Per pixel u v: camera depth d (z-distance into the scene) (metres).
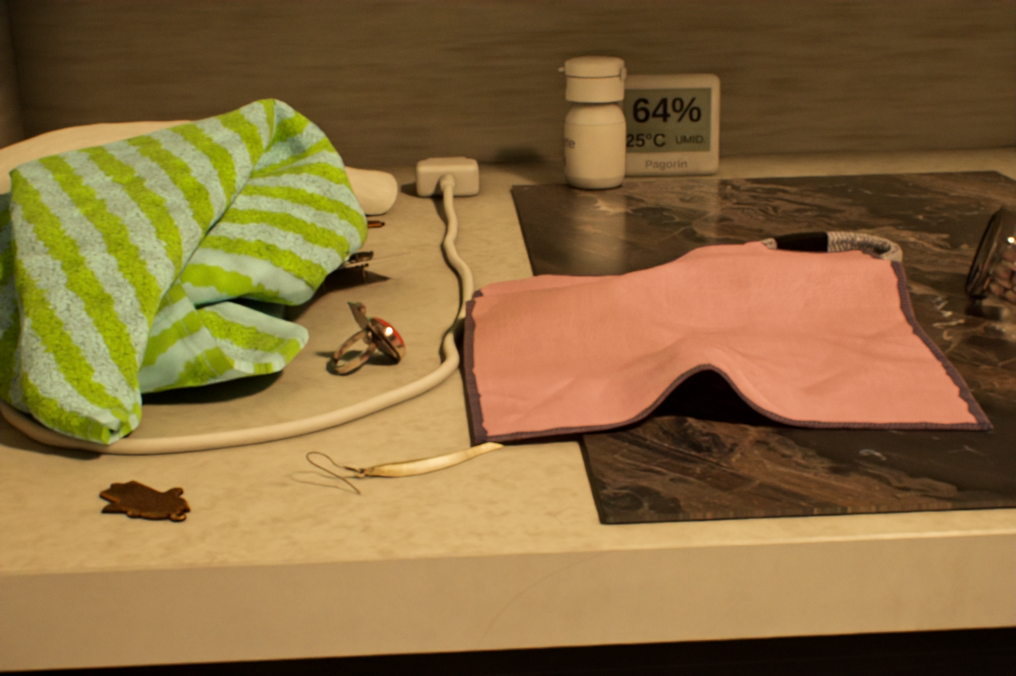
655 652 0.416
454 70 0.912
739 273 0.570
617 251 0.675
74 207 0.502
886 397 0.467
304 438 0.454
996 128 0.942
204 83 0.906
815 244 0.644
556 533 0.381
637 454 0.427
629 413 0.451
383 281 0.641
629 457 0.425
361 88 0.912
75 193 0.513
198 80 0.905
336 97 0.913
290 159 0.582
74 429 0.435
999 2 0.917
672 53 0.916
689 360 0.451
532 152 0.931
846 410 0.456
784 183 0.827
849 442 0.433
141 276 0.473
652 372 0.470
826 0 0.911
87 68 0.900
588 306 0.532
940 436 0.436
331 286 0.635
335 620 0.375
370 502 0.404
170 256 0.484
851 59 0.923
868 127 0.937
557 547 0.373
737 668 0.419
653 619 0.380
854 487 0.400
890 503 0.389
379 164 0.928
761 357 0.507
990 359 0.507
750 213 0.750
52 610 0.370
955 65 0.928
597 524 0.386
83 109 0.907
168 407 0.485
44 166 0.535
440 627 0.377
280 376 0.514
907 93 0.932
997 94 0.935
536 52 0.911
